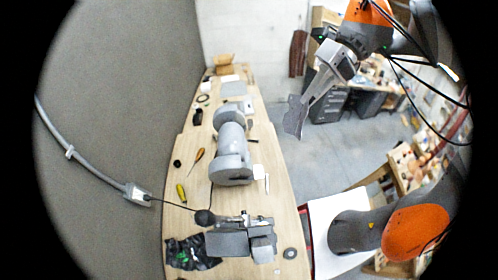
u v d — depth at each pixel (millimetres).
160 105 587
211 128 854
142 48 366
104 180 184
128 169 310
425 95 1432
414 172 400
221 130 536
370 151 1563
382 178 1020
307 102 305
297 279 243
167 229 383
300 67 1782
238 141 495
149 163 449
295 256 315
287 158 1620
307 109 297
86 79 115
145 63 417
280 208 471
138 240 217
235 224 401
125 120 324
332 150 1652
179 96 835
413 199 90
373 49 150
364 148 1616
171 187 527
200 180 562
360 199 434
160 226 380
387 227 120
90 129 155
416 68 1365
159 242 319
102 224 107
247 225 236
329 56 194
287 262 307
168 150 637
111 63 208
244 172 450
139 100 409
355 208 411
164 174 552
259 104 1009
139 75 389
